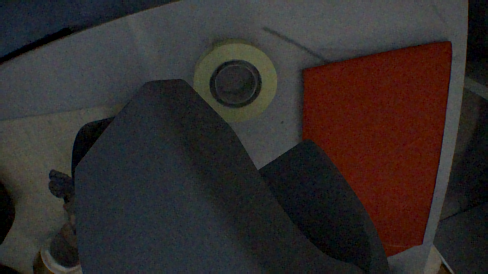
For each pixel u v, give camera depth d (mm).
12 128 208
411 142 262
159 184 75
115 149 92
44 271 234
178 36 199
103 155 97
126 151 88
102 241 91
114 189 89
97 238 93
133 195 82
